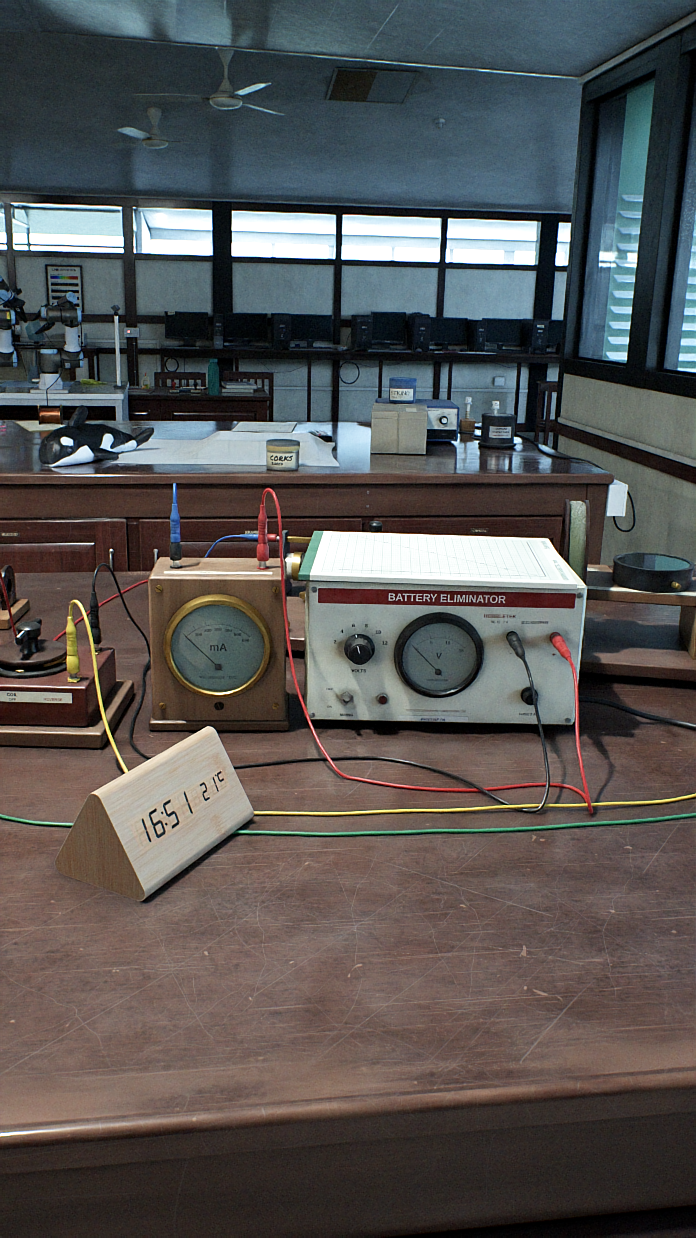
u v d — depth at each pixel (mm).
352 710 1096
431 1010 666
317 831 888
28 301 10458
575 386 5320
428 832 888
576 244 5293
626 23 4246
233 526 2769
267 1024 649
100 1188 598
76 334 5476
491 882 816
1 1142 560
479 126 8512
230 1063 615
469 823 908
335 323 10917
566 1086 606
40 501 2693
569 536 1244
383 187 10040
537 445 3380
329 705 1094
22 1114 573
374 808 931
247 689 1070
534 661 1080
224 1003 668
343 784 976
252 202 10455
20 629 1073
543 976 702
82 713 1041
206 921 756
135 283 10540
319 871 826
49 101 7953
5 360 5479
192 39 6120
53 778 975
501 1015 663
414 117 8314
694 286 5296
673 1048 637
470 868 835
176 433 3521
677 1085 613
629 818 924
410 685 1077
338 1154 615
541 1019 660
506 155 9188
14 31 6818
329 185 9970
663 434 4341
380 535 1228
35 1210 596
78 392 5575
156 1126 572
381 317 10800
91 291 10513
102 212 14510
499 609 1063
